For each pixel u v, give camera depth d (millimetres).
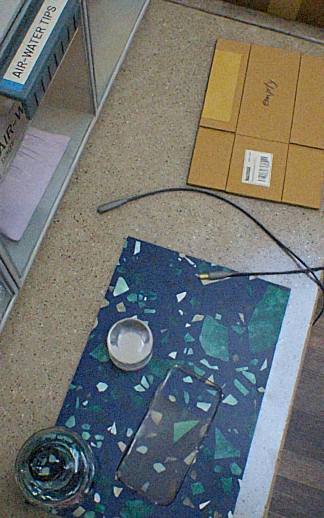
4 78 361
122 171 844
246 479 691
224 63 915
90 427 706
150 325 756
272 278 788
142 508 674
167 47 933
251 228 816
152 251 796
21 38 374
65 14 382
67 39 394
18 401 717
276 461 700
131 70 914
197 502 678
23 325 754
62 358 739
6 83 360
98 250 797
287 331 761
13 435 702
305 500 1529
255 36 947
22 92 358
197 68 919
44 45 372
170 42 937
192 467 692
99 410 714
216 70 909
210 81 901
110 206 814
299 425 1601
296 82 905
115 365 735
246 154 853
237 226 816
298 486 1541
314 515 1516
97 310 764
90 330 754
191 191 835
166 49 931
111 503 675
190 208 825
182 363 739
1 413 711
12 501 675
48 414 713
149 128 874
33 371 732
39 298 768
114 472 687
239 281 783
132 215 818
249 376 735
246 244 806
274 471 695
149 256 793
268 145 860
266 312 768
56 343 746
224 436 707
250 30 951
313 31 954
